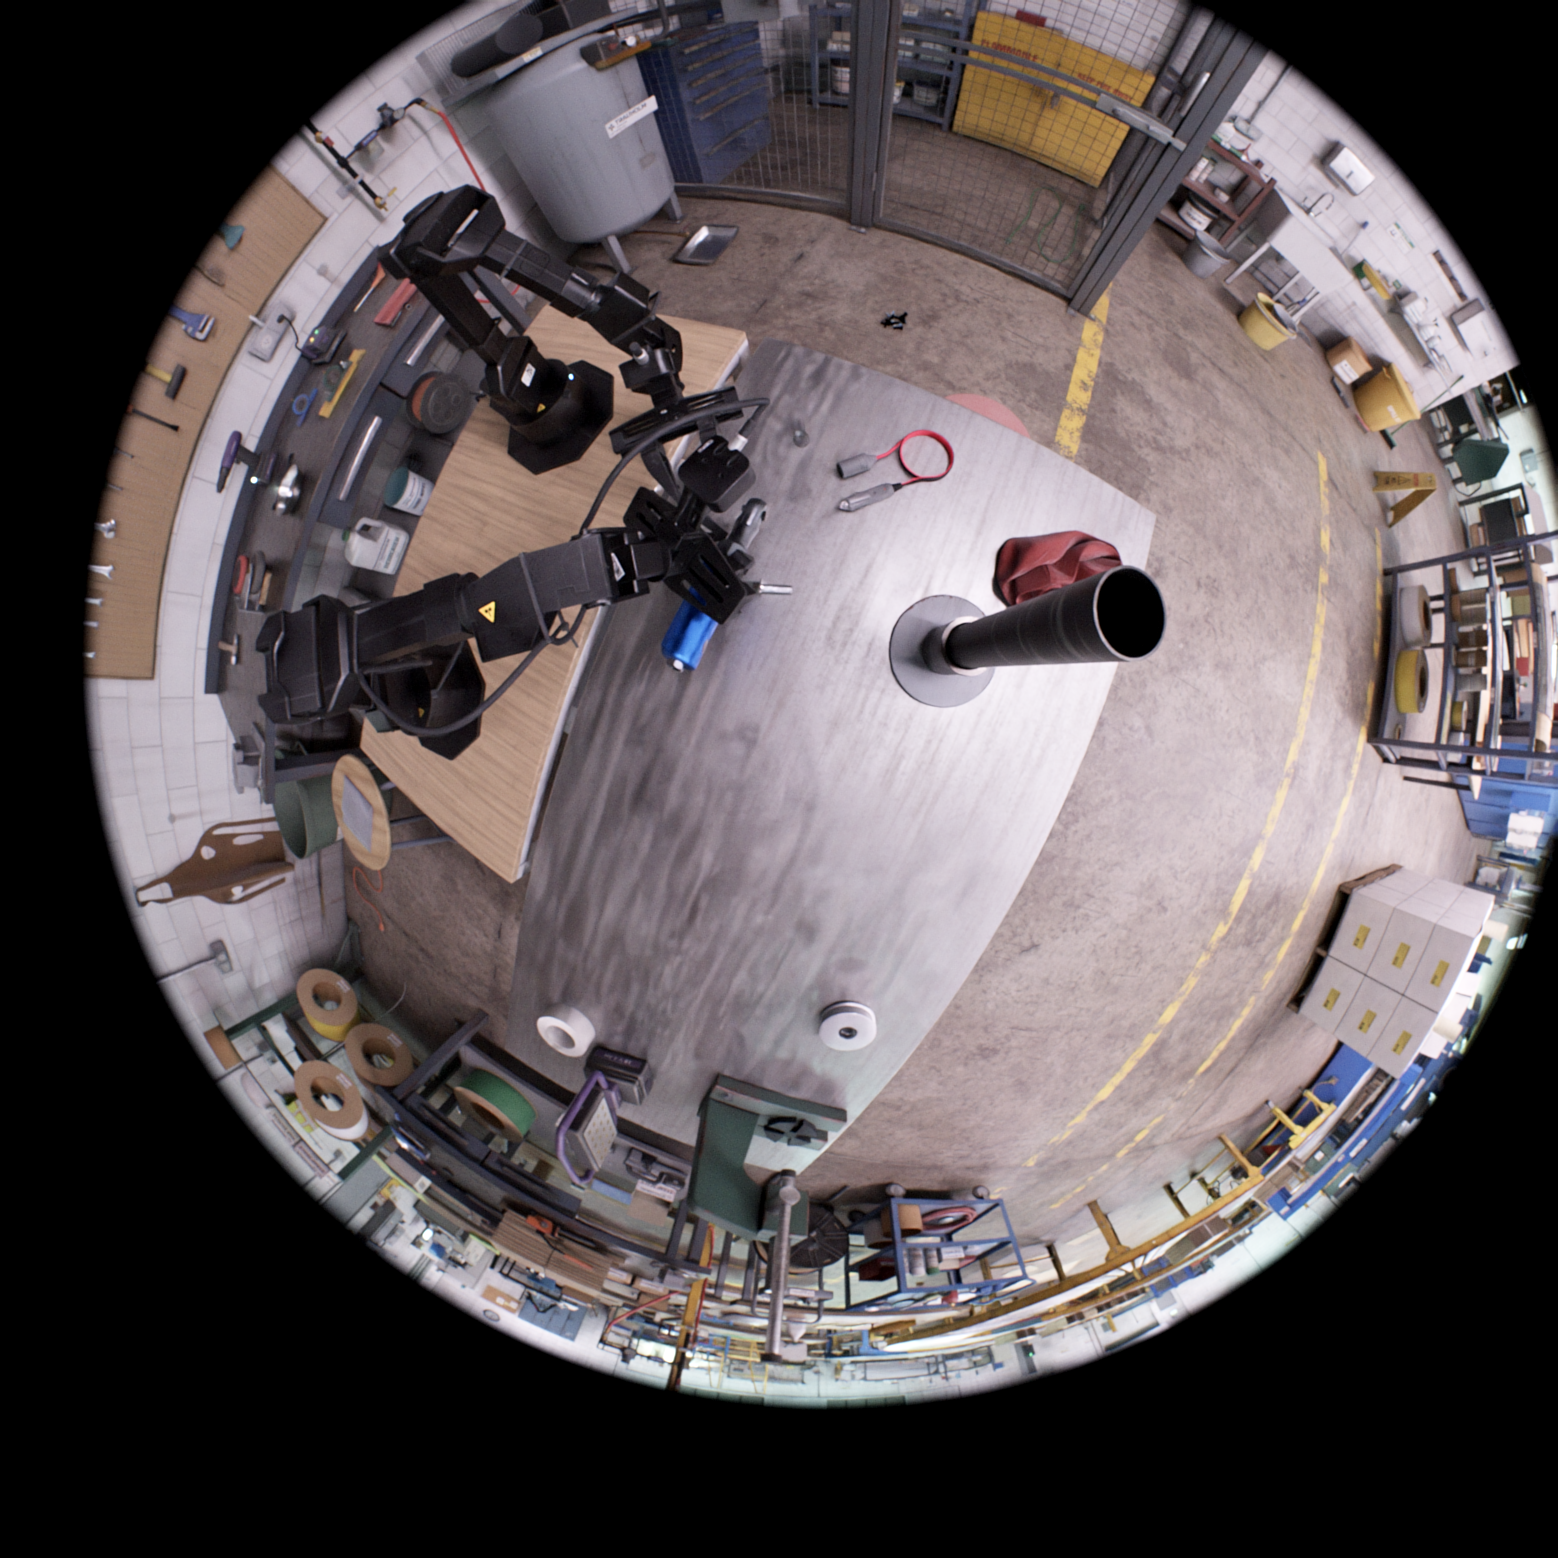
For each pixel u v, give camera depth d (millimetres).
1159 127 432
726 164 1464
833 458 595
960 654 436
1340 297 1009
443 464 1253
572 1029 518
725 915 572
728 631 586
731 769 580
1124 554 590
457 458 589
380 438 761
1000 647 325
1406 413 1013
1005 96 1091
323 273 408
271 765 587
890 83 686
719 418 456
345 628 223
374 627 233
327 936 1177
